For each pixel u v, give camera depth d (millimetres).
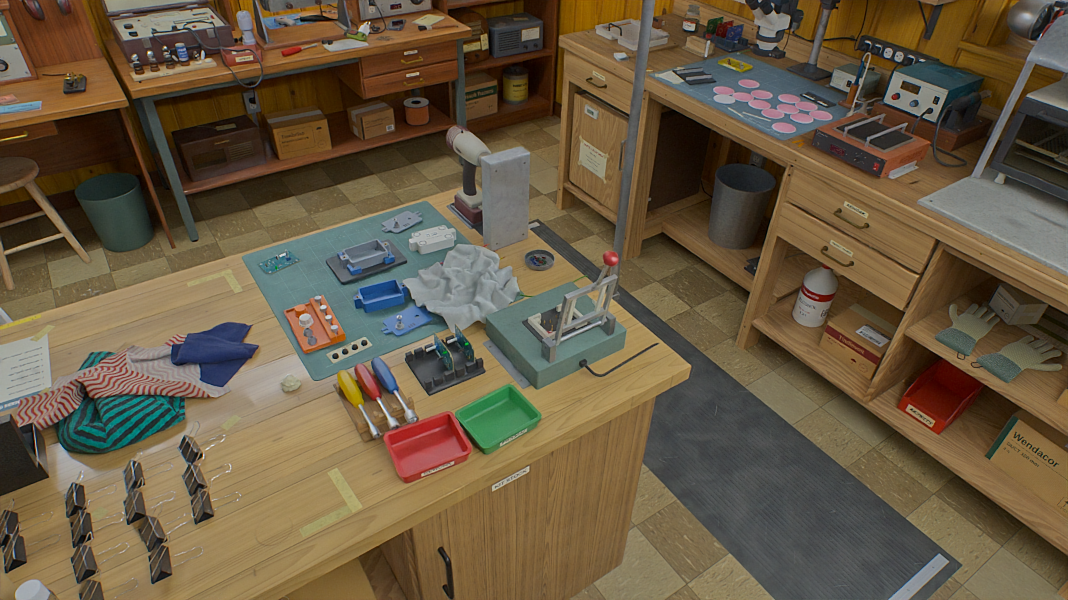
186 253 3193
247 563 1054
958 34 2345
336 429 1265
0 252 2870
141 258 3152
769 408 2544
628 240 3186
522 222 1731
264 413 1289
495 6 4240
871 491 2269
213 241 3275
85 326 1462
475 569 1427
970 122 2285
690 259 3280
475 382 1369
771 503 2216
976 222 1884
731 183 3111
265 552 1069
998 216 1913
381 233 1770
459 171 3887
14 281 2993
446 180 3802
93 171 3448
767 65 2818
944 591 2003
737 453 2371
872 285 2147
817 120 2404
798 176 2240
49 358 1385
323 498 1149
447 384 1349
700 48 2898
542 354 1349
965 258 1904
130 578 1030
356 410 1292
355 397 1272
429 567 1316
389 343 1447
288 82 3766
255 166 3417
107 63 3019
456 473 1196
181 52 2859
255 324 1484
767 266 2521
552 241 3356
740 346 2791
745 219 2960
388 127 3738
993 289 2332
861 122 2164
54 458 1195
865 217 2086
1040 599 1993
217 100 3607
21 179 2805
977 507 2233
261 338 1450
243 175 3343
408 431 1238
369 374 1316
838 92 2613
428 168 3904
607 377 1391
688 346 2793
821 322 2660
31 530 1087
